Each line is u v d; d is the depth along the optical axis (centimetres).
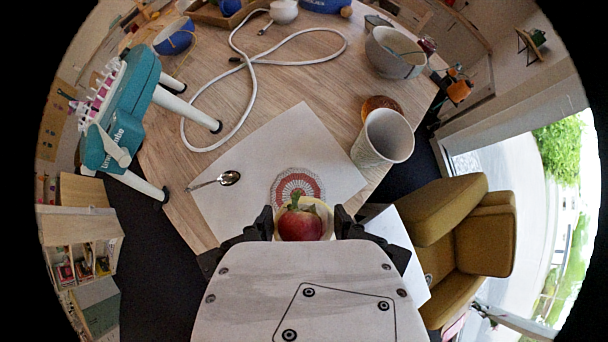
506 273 30.7
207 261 8.5
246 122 28.7
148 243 83.7
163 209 24.8
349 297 5.3
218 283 5.6
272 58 30.9
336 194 28.9
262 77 30.1
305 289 5.6
